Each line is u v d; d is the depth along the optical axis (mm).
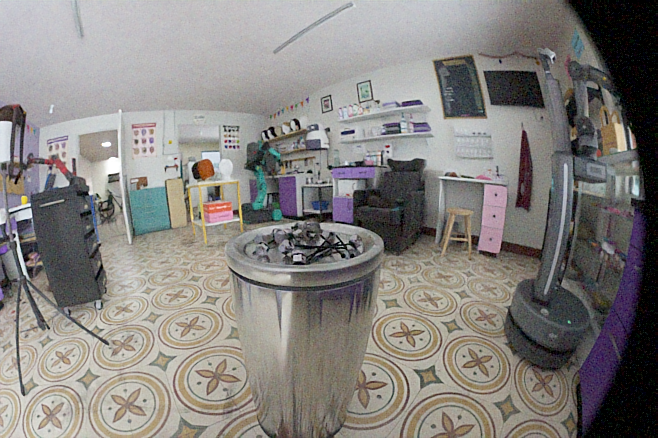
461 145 1667
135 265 1892
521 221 1226
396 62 1963
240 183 4716
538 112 731
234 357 808
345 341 297
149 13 941
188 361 765
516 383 288
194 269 1795
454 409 364
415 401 467
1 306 668
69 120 2282
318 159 3624
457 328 741
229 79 2668
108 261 2002
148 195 3292
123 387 551
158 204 3428
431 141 2012
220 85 2836
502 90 996
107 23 823
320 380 310
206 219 2713
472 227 1780
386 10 1043
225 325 1035
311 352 291
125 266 1861
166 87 2511
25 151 1554
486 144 1410
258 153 3499
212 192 9064
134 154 3272
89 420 340
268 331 301
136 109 2996
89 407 394
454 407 371
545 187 897
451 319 820
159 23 1122
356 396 561
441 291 1095
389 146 2454
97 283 1034
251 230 485
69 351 633
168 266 1868
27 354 459
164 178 3718
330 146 3377
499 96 1058
